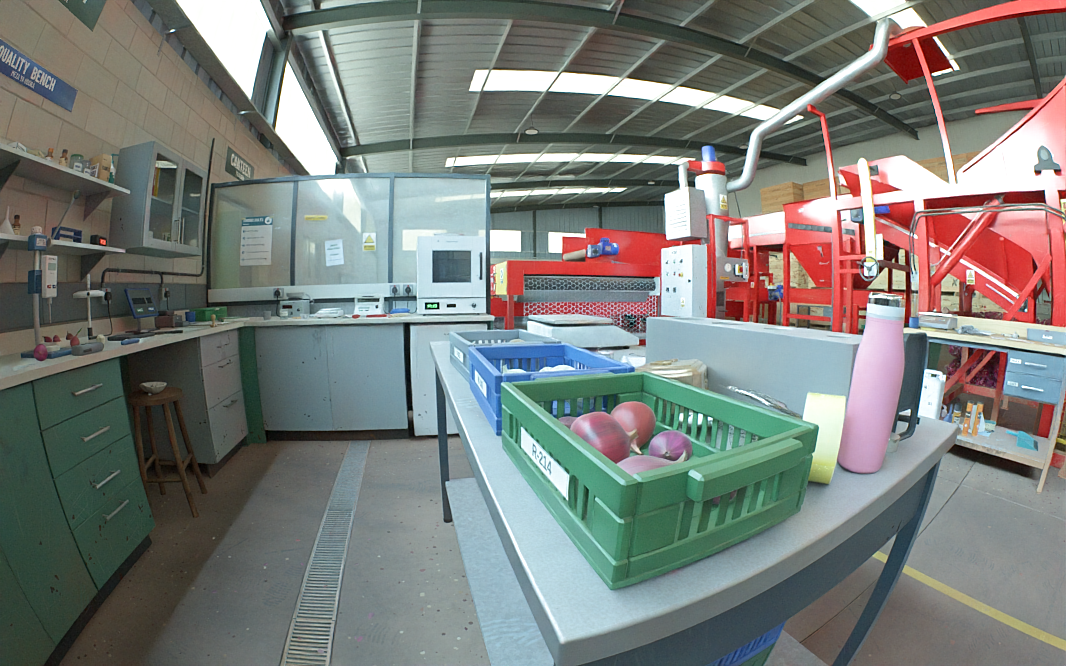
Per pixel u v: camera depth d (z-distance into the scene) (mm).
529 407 408
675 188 21296
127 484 1033
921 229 2129
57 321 1097
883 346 335
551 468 353
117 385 1074
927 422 446
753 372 597
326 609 1091
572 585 262
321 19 4070
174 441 1454
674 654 275
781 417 327
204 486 1716
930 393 1745
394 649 955
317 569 1322
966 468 1335
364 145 9695
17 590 269
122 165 1490
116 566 806
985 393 2387
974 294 6381
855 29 4065
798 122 9765
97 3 784
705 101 8823
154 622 737
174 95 1938
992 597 411
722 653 296
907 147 8586
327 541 1519
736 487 241
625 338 1471
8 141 564
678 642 273
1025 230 1143
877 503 297
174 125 2047
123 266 1691
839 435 321
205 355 1909
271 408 2569
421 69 6665
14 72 436
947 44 3146
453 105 8596
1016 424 1488
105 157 1205
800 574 313
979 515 885
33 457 540
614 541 240
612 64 7078
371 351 2722
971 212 1581
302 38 4704
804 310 11602
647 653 265
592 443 364
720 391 678
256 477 2028
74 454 751
